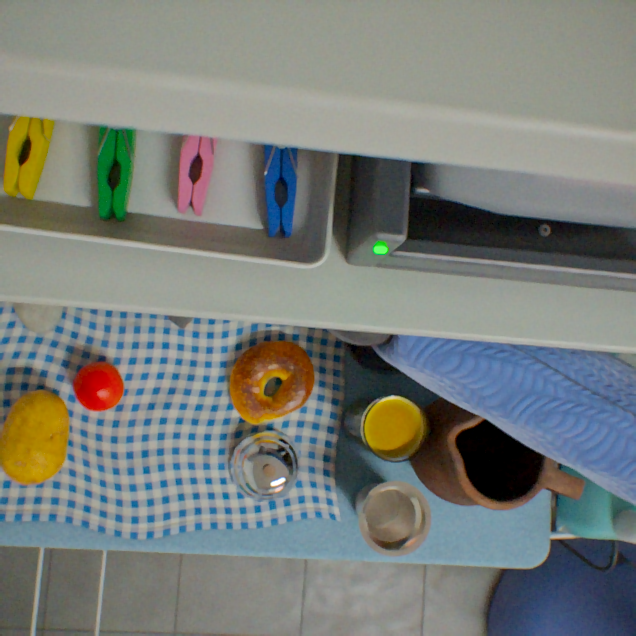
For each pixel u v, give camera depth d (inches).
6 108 4.21
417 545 30.06
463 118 3.93
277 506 32.84
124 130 14.86
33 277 14.99
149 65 3.71
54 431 29.84
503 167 4.62
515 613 63.98
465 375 19.22
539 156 4.37
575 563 63.36
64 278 15.07
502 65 3.96
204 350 33.10
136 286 15.24
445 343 18.97
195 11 3.77
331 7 3.87
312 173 15.85
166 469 32.34
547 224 16.07
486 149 4.32
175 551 32.33
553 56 4.01
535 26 4.01
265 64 3.79
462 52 3.94
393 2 3.92
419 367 19.49
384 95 3.86
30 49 3.64
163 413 32.56
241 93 3.80
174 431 32.56
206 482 32.61
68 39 3.67
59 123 15.25
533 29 4.01
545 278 15.62
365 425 28.72
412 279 16.04
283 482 31.44
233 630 65.44
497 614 66.51
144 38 3.72
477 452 34.05
